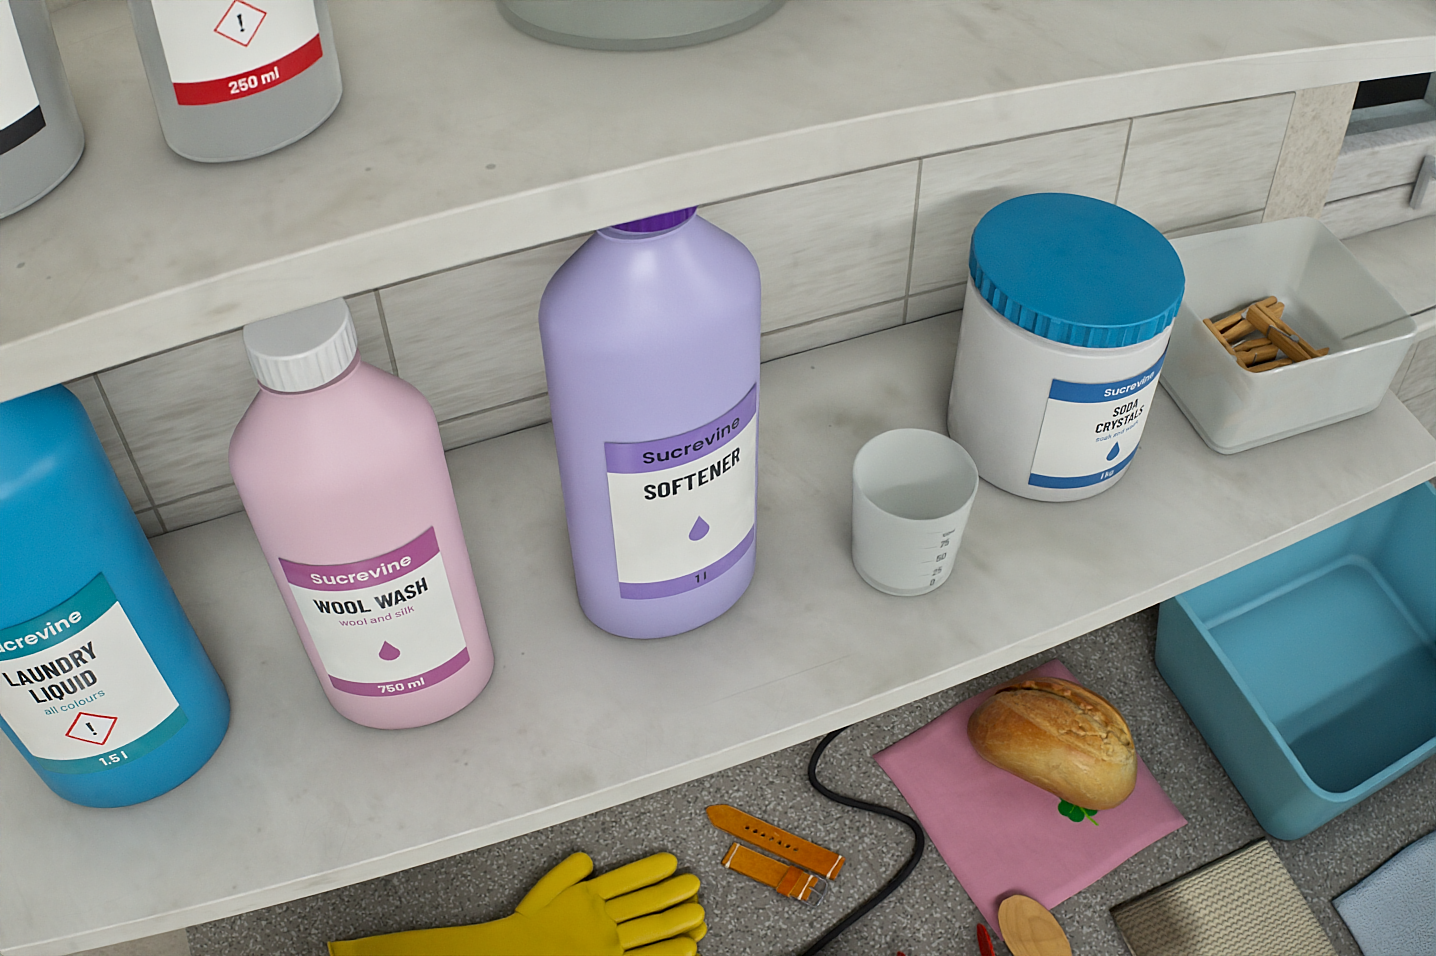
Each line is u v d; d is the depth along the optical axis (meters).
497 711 0.572
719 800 0.997
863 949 0.900
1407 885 0.884
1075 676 1.065
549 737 0.562
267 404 0.439
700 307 0.467
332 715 0.571
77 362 0.299
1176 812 0.963
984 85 0.354
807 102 0.347
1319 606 1.096
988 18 0.386
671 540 0.544
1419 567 1.060
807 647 0.593
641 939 0.899
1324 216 1.041
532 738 0.562
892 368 0.726
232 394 0.609
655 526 0.535
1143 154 0.726
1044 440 0.617
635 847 0.969
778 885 0.935
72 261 0.310
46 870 0.507
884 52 0.368
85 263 0.308
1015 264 0.591
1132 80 0.365
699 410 0.497
